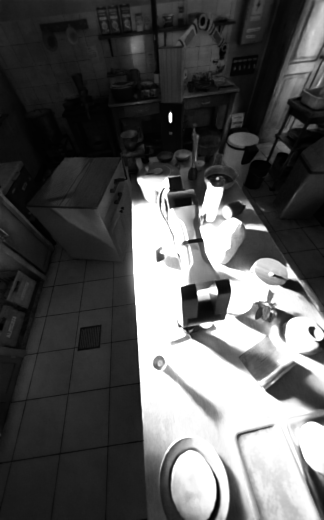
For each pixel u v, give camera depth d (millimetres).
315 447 492
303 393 569
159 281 824
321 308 1575
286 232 2076
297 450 493
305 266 1815
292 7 2127
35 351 1529
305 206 1996
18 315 1579
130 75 2577
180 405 572
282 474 431
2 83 2457
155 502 465
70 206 1358
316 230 2064
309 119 1812
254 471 436
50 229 1640
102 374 1403
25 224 1694
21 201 1781
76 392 1349
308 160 1720
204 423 544
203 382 601
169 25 2220
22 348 1512
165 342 678
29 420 1275
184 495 456
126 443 1177
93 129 3186
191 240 338
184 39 1824
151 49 2491
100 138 3212
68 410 1292
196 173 1208
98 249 1832
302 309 713
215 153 1433
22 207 1784
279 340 657
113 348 1503
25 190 1860
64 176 1604
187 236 345
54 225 1582
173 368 629
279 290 763
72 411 1287
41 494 1077
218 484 468
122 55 2503
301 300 733
